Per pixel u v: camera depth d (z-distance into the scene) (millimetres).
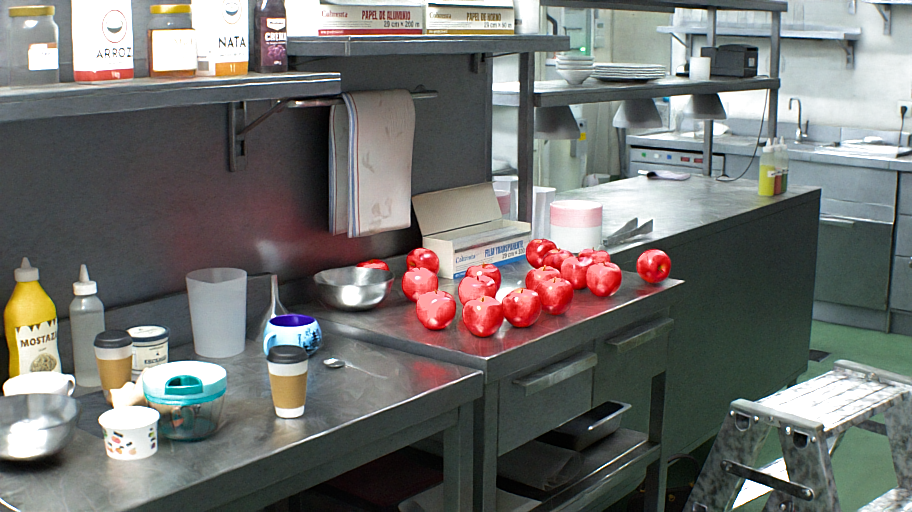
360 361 1993
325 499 2513
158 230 2038
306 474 1640
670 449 3335
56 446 1469
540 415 2144
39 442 1442
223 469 1489
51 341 1746
